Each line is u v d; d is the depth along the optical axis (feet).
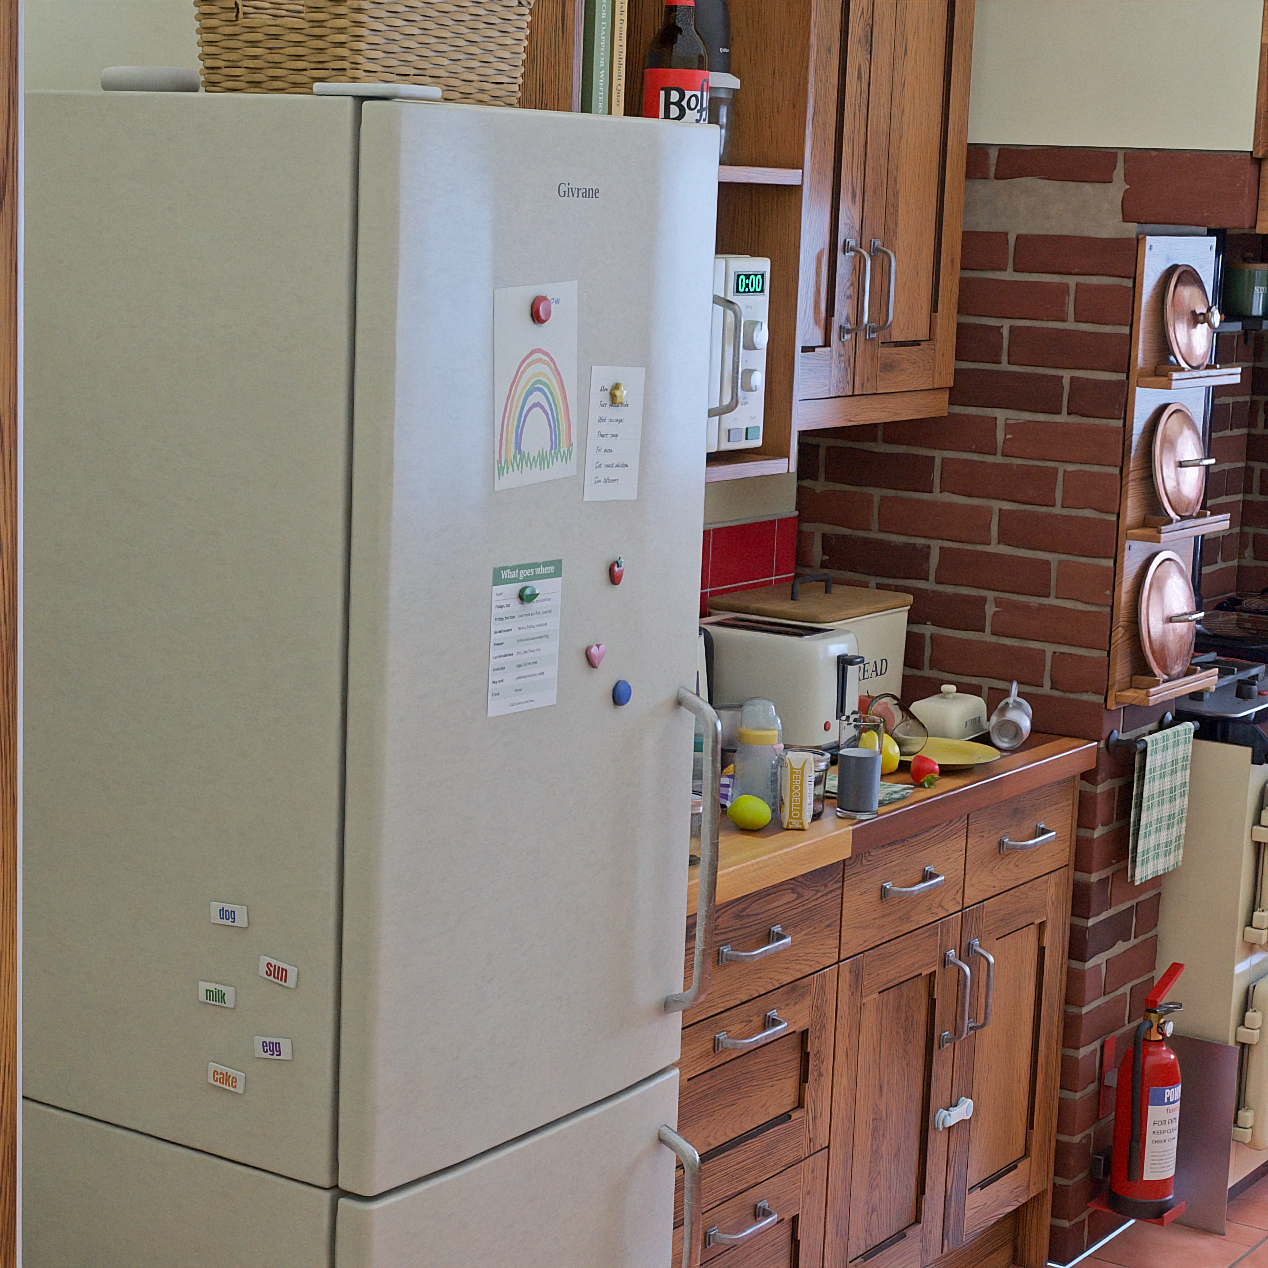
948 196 14.287
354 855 9.170
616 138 9.695
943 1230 13.942
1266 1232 15.784
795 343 12.539
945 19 14.083
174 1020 9.733
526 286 9.357
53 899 10.009
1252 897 15.617
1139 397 14.359
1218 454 19.922
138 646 9.620
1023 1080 14.601
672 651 10.453
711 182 10.288
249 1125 9.586
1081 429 14.496
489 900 9.629
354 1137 9.316
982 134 14.617
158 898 9.708
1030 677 14.836
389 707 9.064
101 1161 10.027
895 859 12.981
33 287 9.705
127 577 9.611
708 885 10.552
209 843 9.538
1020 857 14.148
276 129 8.996
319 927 9.295
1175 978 15.146
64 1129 10.118
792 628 13.856
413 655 9.126
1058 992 14.768
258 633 9.296
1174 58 13.969
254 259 9.114
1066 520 14.608
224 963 9.564
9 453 4.320
